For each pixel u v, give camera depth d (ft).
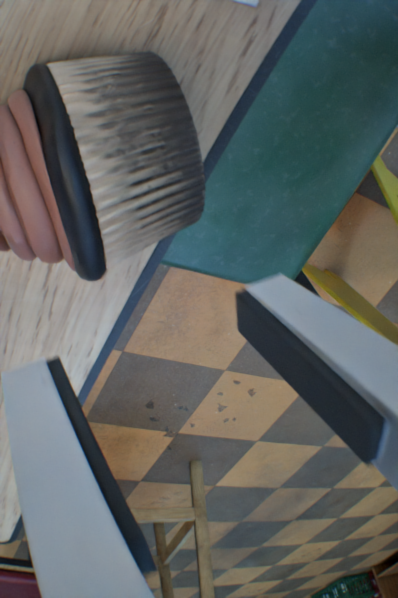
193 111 0.575
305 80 1.533
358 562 11.127
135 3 0.470
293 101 1.578
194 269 1.971
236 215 1.838
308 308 0.242
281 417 5.665
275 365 0.246
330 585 11.952
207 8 0.491
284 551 8.963
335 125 1.668
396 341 2.937
